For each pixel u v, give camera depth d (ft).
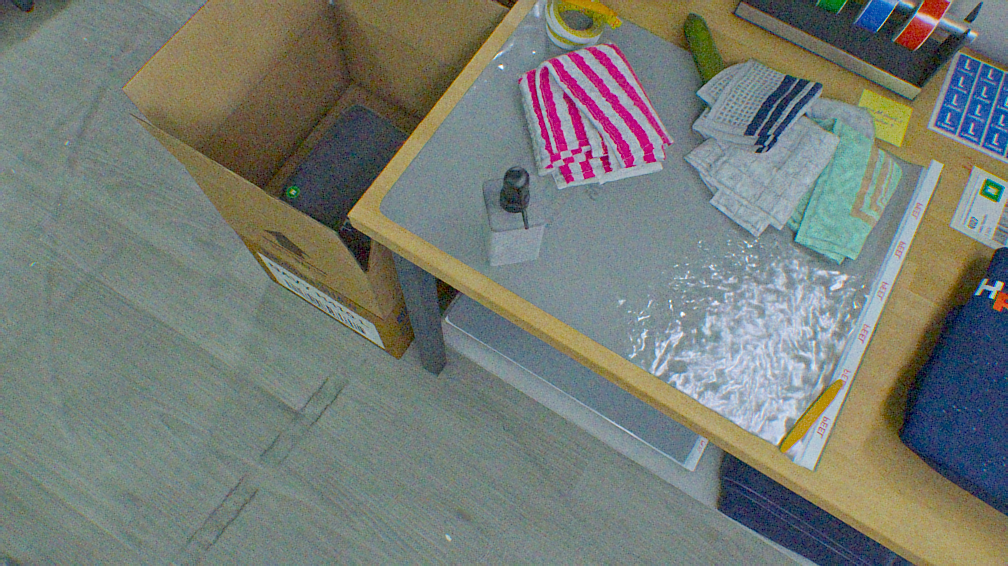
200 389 5.676
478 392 5.762
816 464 2.734
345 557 5.257
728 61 3.443
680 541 5.398
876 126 3.336
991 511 2.696
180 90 3.952
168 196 6.303
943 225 3.153
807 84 3.168
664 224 3.094
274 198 3.441
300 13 4.503
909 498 2.701
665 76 3.392
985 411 2.572
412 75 4.926
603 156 3.096
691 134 3.275
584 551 5.343
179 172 6.397
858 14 3.340
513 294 2.944
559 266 2.998
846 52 3.470
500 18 4.025
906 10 3.215
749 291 2.992
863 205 3.007
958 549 2.639
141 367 5.722
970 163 3.281
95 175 6.350
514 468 5.549
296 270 5.051
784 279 3.020
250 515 5.338
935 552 2.631
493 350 5.222
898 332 2.953
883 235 3.120
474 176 3.143
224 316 5.911
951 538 2.653
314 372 5.766
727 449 2.827
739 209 3.083
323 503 5.392
